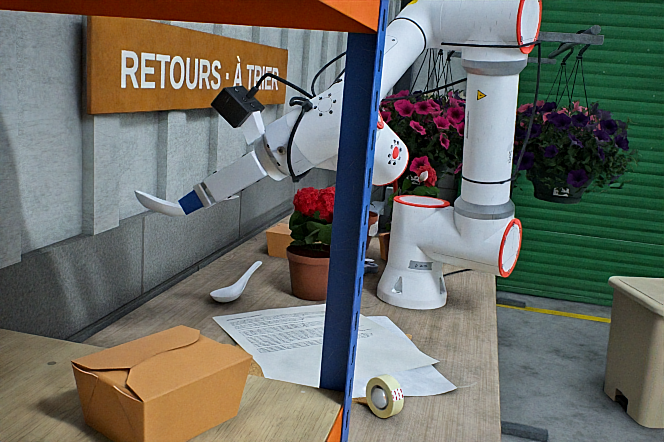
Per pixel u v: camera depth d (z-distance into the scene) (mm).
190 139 1431
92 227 1070
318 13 641
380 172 916
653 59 3856
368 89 646
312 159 842
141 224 1222
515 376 3008
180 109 1296
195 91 1349
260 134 866
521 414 2654
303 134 822
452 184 4318
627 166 3992
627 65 3900
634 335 2683
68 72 989
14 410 621
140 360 595
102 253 1104
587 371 3128
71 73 997
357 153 661
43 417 613
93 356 603
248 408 660
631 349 2705
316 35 2331
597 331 3682
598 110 2498
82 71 1021
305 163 845
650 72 3873
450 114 2418
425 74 4247
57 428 597
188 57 1299
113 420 573
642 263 4062
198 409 591
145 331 1097
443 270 1611
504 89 1132
